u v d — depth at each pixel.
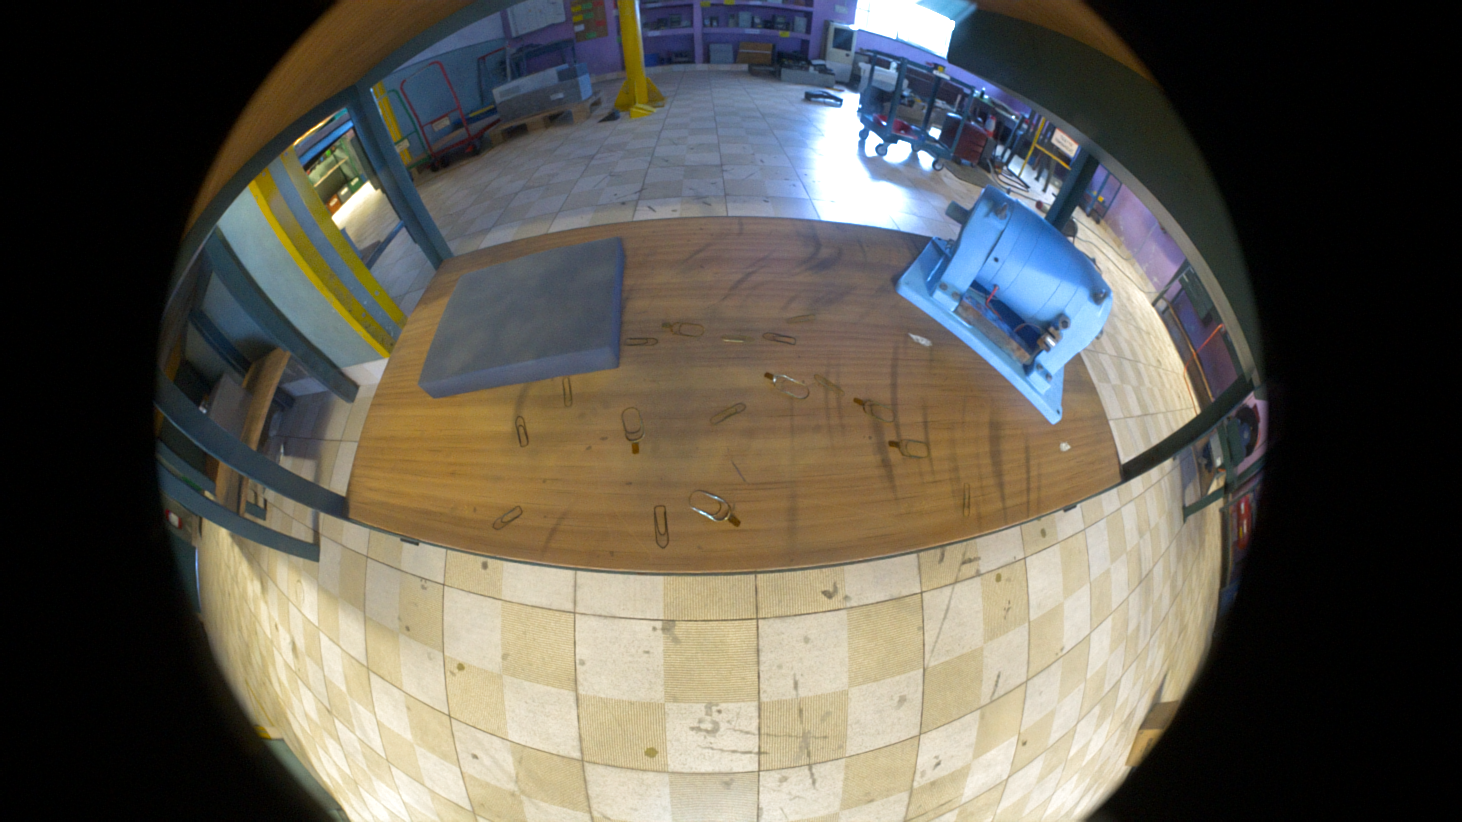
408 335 0.522
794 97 1.987
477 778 0.274
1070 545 0.465
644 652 0.453
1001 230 0.347
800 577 0.508
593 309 0.450
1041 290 0.338
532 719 0.375
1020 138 1.454
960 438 0.404
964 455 0.392
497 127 1.602
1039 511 0.343
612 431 0.419
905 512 0.363
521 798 0.270
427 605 0.456
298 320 0.405
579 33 2.194
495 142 1.684
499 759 0.315
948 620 0.445
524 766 0.317
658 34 2.405
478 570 0.502
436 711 0.342
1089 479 0.353
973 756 0.278
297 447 0.604
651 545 0.355
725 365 0.461
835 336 0.484
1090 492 0.342
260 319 0.273
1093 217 1.804
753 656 0.449
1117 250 1.499
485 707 0.372
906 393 0.438
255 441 0.281
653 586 0.505
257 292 0.253
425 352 0.496
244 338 0.332
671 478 0.391
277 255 0.227
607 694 0.414
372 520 0.348
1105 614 0.344
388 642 0.396
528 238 0.635
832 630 0.462
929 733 0.337
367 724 0.252
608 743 0.367
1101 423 0.402
